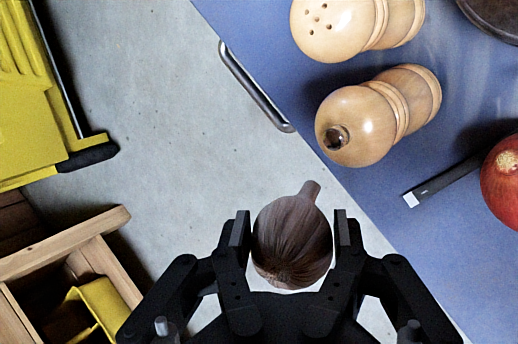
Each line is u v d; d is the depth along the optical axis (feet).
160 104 4.602
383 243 3.699
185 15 4.112
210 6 1.487
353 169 1.378
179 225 4.975
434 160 1.240
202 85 4.238
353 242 0.783
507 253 1.207
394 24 1.019
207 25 4.014
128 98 4.831
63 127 4.661
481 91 1.130
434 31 1.148
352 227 0.822
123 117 4.960
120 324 4.826
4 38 4.161
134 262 5.624
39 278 5.382
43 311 5.785
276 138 3.964
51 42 5.260
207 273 0.740
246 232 0.841
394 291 0.669
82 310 5.570
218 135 4.308
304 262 0.808
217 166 4.428
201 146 4.465
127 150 5.083
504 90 1.102
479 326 1.307
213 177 4.498
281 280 0.840
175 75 4.382
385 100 0.886
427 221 1.300
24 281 5.064
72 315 5.694
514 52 1.068
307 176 3.905
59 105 4.669
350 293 0.641
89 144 4.865
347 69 1.298
